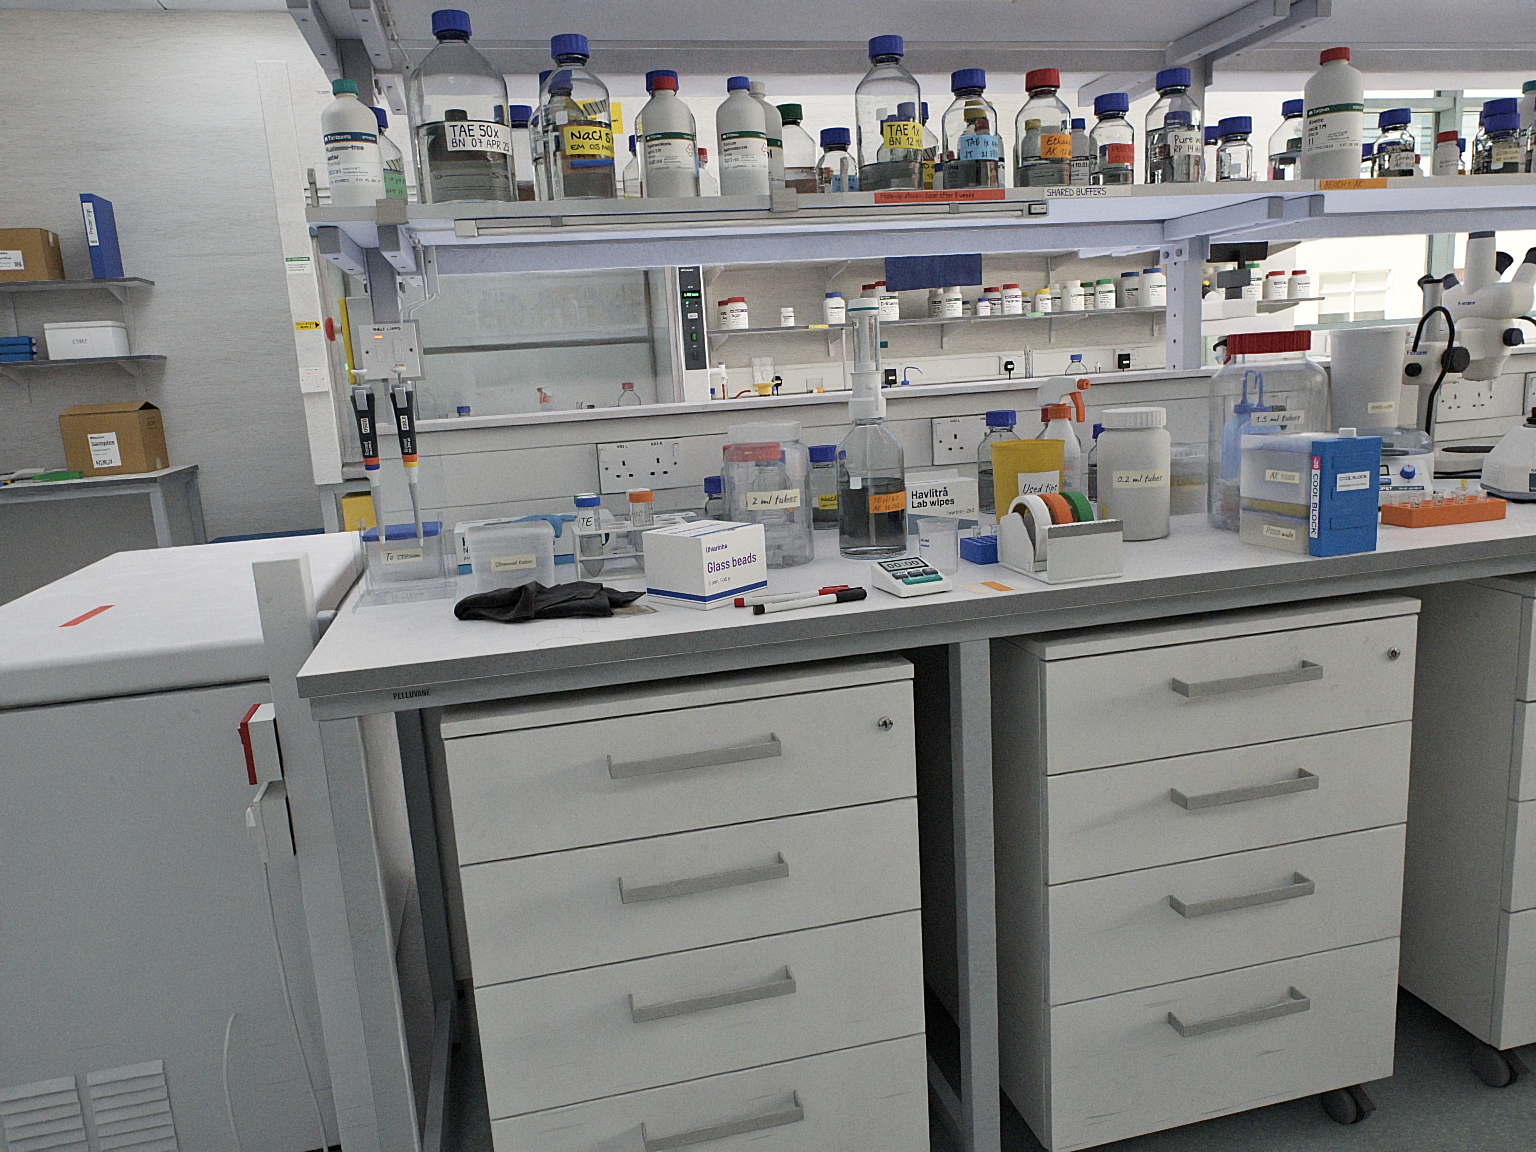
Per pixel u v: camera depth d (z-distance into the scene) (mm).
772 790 1345
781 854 1351
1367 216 2249
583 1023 1341
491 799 1266
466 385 4865
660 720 1296
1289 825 1535
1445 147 1943
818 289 5250
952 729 1420
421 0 1586
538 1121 1350
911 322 4991
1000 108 5301
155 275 4595
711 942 1362
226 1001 1628
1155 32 1990
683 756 1273
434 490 1883
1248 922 1548
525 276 4842
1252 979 1567
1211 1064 1576
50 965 1561
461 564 1701
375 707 1216
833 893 1389
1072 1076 1524
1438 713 1749
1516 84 2636
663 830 1321
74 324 4364
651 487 1958
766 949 1381
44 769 1515
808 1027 1414
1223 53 2044
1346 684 1515
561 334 4920
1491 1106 1713
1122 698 1437
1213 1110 1592
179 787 1560
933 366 5388
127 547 4733
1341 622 1509
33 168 4429
